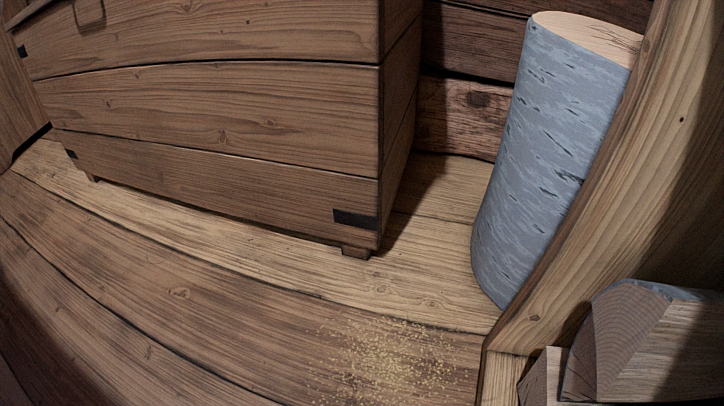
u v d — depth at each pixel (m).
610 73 0.217
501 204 0.415
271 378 0.398
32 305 0.422
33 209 0.637
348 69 0.311
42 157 0.851
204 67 0.351
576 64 0.243
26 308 0.413
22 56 0.426
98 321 0.429
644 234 0.178
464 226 0.608
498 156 0.439
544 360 0.261
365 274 0.532
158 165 0.528
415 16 0.461
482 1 0.507
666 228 0.168
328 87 0.331
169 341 0.424
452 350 0.431
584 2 0.439
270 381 0.395
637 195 0.161
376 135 0.358
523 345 0.328
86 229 0.590
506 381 0.323
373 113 0.339
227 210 0.555
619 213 0.174
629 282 0.158
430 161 0.758
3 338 0.348
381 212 0.470
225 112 0.394
